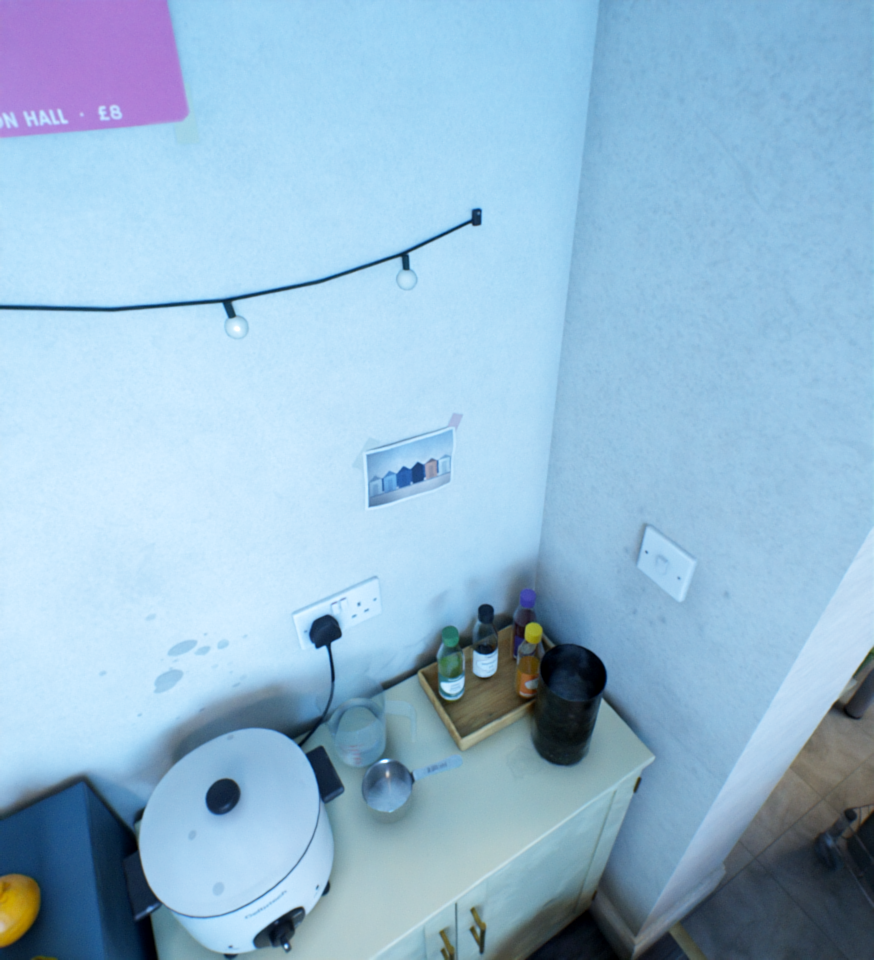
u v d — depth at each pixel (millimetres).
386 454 835
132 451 652
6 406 566
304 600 912
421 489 906
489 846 906
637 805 1179
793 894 1575
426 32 583
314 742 1043
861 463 578
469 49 612
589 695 993
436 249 713
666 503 827
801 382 603
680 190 648
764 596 734
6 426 575
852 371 557
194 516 735
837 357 564
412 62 591
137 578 740
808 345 584
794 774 1817
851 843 1527
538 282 820
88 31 455
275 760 827
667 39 604
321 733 1056
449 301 761
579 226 794
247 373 673
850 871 1612
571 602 1136
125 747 881
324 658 1011
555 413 979
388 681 1148
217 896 707
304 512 821
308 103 563
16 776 805
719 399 694
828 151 514
